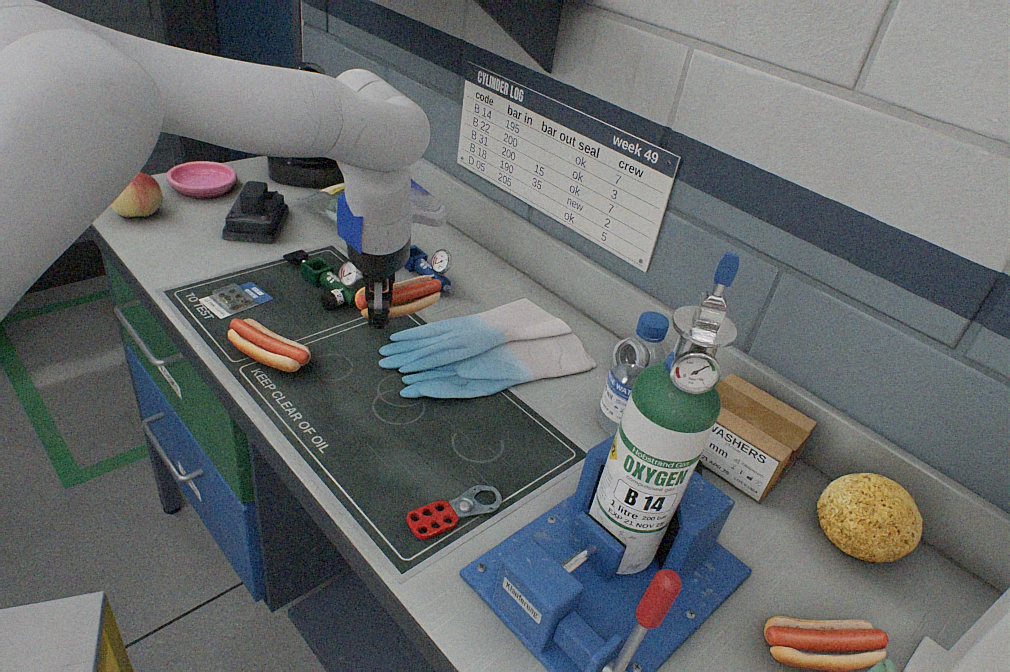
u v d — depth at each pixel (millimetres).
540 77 1102
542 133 1129
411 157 654
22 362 2139
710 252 974
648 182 1006
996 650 574
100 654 718
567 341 1072
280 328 1013
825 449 904
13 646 689
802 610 739
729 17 847
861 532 761
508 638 669
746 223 919
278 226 1226
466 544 751
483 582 704
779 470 830
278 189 1374
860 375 869
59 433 1931
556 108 1090
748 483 854
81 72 348
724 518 720
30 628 706
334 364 964
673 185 984
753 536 815
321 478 797
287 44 1955
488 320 1084
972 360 769
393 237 769
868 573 792
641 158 1002
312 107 536
